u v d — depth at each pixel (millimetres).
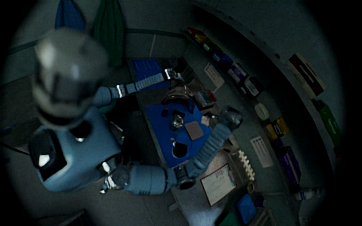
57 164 255
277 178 648
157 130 792
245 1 547
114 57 989
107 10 584
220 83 1046
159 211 1177
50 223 515
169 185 396
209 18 896
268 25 499
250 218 584
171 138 722
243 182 778
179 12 877
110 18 654
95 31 672
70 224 622
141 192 348
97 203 989
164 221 1120
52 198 769
